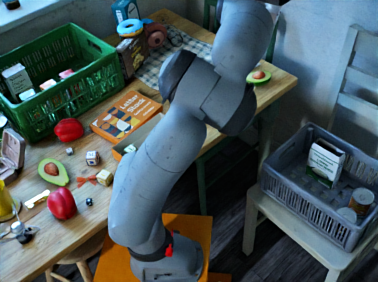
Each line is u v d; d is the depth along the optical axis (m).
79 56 1.645
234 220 1.963
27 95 1.337
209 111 0.818
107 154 1.311
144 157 0.852
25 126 1.297
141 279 1.186
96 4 1.704
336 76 1.455
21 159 1.248
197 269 1.207
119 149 1.294
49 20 1.599
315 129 1.509
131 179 0.895
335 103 1.517
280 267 1.786
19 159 1.243
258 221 1.711
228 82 0.816
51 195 1.124
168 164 0.826
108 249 1.284
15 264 1.070
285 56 1.720
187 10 2.071
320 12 1.467
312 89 1.704
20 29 1.539
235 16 0.833
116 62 1.431
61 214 1.104
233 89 0.815
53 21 1.613
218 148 1.748
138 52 1.551
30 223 1.153
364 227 1.221
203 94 0.804
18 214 1.177
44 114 1.334
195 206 2.034
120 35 1.652
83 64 1.636
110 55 1.395
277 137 2.073
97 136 1.370
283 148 1.454
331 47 1.514
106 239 1.309
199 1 1.958
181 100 0.813
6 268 1.064
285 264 1.794
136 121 1.371
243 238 1.769
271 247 1.853
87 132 1.386
